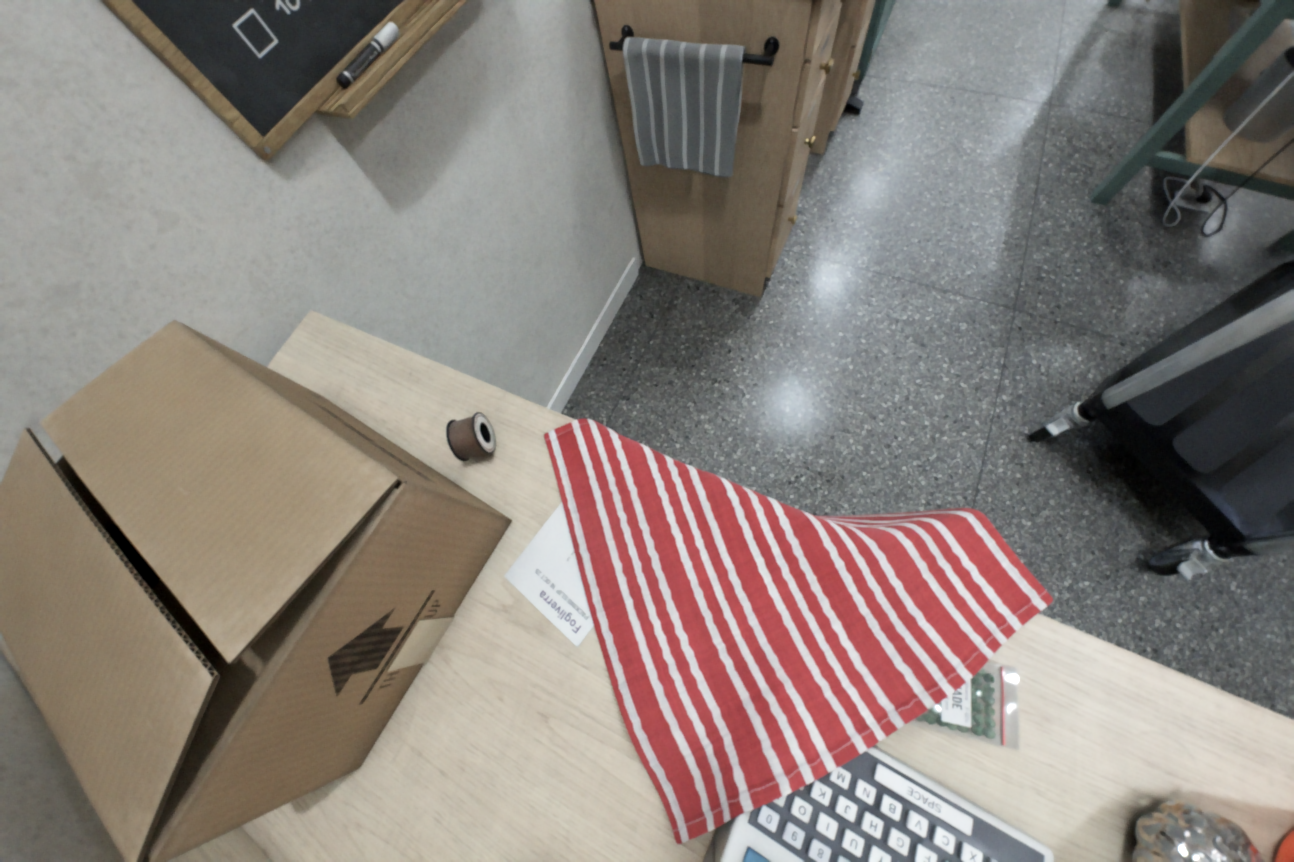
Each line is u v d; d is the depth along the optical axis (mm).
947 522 354
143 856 208
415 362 515
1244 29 948
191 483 272
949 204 1545
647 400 1452
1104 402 1004
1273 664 919
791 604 353
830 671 327
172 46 391
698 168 1083
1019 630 320
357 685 309
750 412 1376
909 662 318
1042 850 254
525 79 830
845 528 370
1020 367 1284
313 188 572
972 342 1338
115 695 226
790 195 1197
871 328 1414
